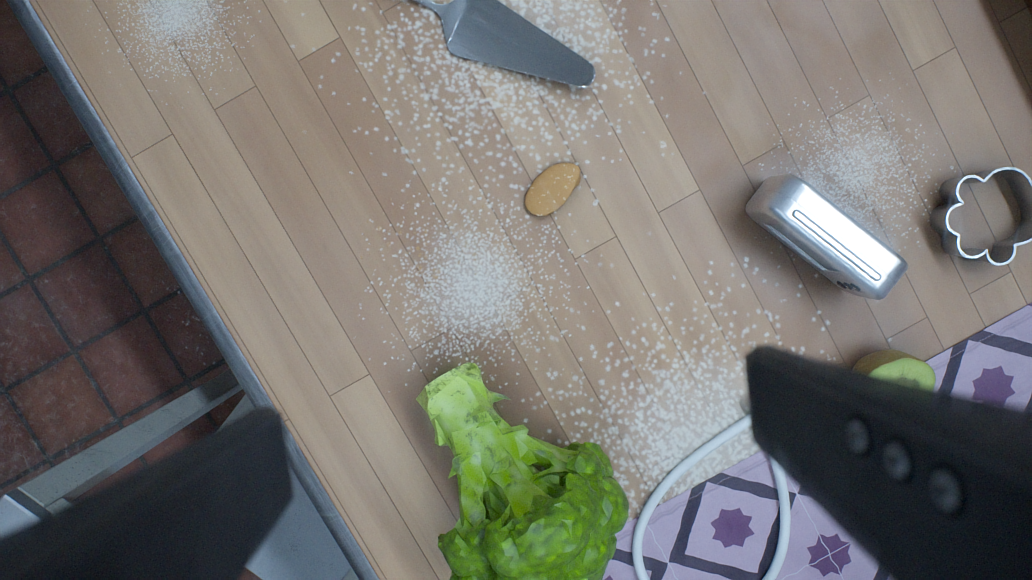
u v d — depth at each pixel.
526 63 0.557
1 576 0.054
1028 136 0.578
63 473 0.631
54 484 0.612
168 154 0.571
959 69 0.573
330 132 0.571
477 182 0.576
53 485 0.611
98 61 0.564
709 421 0.596
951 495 0.058
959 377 0.594
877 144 0.577
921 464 0.063
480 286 0.583
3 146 1.473
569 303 0.586
